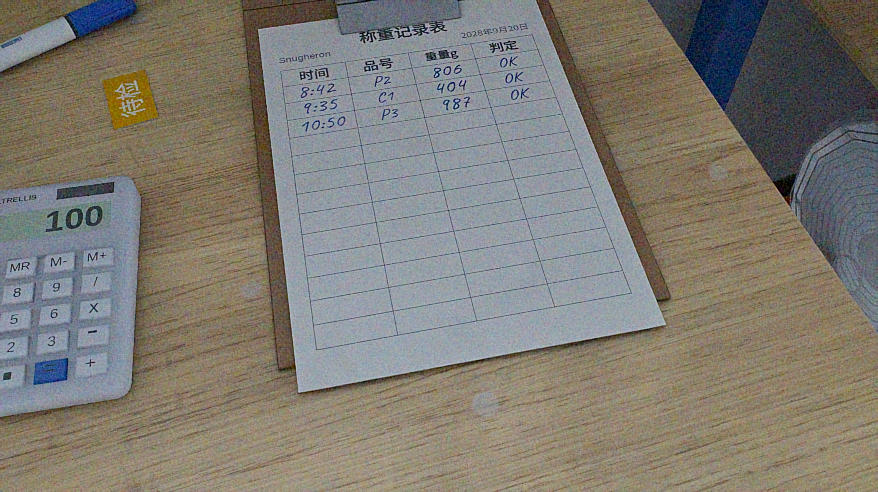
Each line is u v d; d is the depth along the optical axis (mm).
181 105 577
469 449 435
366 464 431
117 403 452
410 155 545
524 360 464
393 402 451
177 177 541
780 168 1425
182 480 428
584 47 606
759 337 471
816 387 453
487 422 444
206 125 566
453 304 480
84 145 557
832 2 839
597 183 530
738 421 443
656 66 594
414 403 450
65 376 446
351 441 438
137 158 550
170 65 599
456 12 620
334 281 490
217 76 593
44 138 561
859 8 833
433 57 596
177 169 545
